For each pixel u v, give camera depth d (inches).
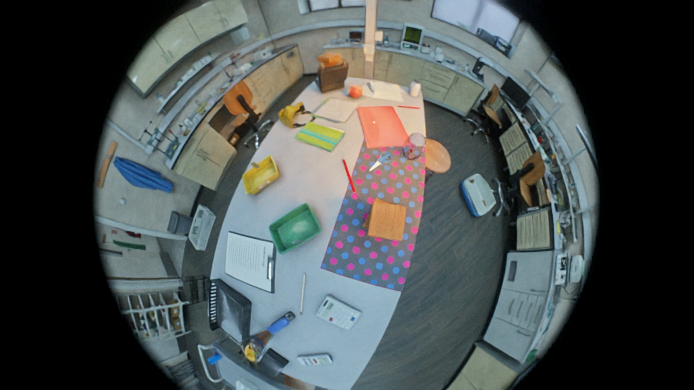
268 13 30.00
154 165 23.76
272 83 66.78
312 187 21.15
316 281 16.65
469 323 30.06
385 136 23.30
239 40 34.29
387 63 54.58
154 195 26.24
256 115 49.33
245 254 17.95
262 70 53.25
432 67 45.78
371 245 17.87
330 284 16.45
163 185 30.24
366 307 15.06
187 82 23.97
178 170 31.29
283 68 67.26
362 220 19.05
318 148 23.56
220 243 18.79
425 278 41.32
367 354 12.06
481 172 53.54
